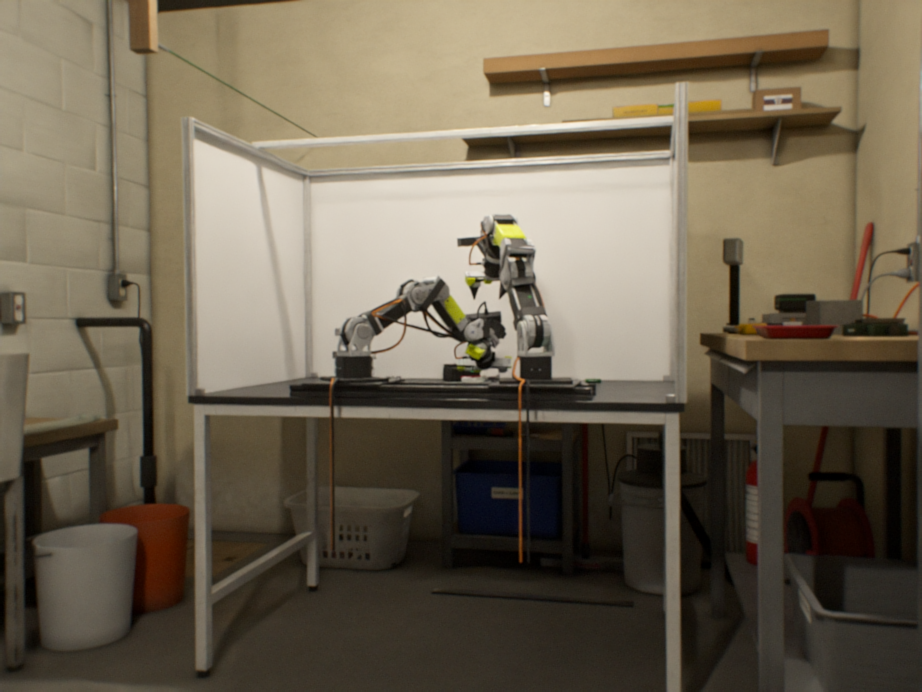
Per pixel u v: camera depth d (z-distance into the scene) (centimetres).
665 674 220.8
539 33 341.2
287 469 370.2
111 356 354.1
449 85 349.8
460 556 332.5
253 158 253.8
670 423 191.1
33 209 310.3
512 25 343.5
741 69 324.9
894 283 268.3
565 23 338.9
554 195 271.3
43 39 316.0
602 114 336.6
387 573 310.5
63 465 325.5
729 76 325.9
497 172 275.4
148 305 380.3
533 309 208.2
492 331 237.9
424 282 232.4
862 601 193.9
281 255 272.5
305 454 368.2
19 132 303.5
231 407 216.5
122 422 361.6
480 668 224.7
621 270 267.0
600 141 337.1
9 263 298.4
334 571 313.6
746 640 244.4
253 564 248.8
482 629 253.1
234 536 367.3
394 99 355.1
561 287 271.6
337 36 359.8
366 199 286.2
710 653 234.8
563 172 270.4
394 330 285.2
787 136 322.0
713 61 317.3
